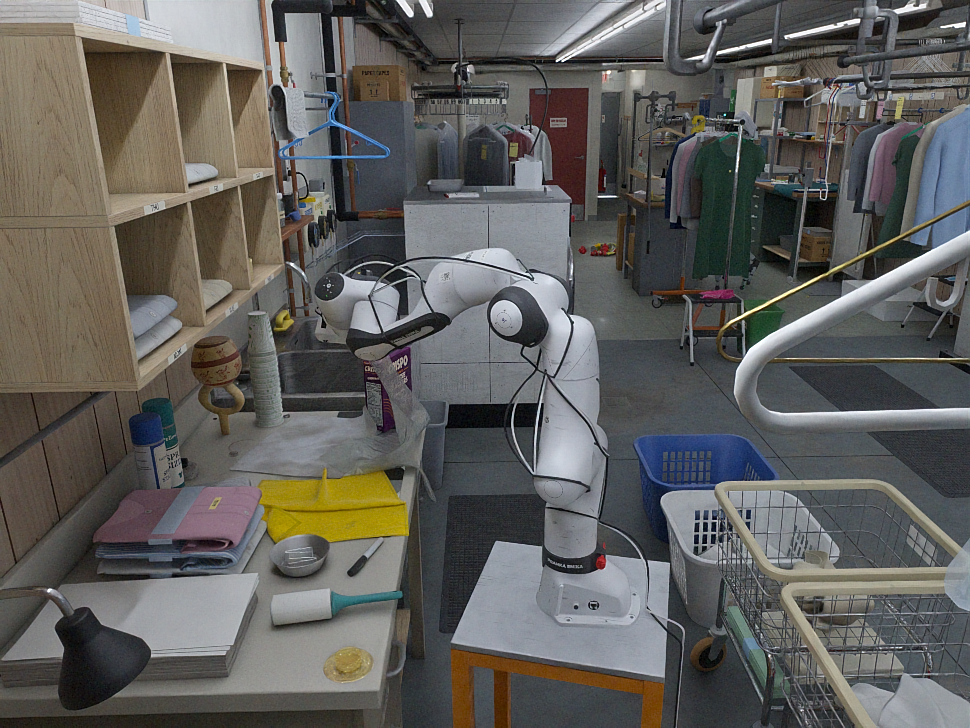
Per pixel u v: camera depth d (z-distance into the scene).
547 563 1.572
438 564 3.060
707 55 0.922
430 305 1.516
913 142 5.996
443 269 1.503
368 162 4.687
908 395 4.773
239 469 1.927
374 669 1.241
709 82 12.765
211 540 1.481
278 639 1.313
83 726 1.246
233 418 2.256
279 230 1.922
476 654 1.507
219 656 1.214
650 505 3.269
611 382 5.062
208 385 2.055
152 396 1.953
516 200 3.936
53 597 0.946
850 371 5.211
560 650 1.486
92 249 1.048
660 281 7.303
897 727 1.619
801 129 9.166
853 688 1.781
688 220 6.220
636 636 1.523
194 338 1.339
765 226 8.758
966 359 0.326
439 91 7.475
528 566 1.758
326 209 3.722
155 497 1.580
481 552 3.129
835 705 1.822
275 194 1.890
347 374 2.839
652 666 1.441
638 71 13.468
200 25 2.334
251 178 1.689
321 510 1.713
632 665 1.444
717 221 5.655
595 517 1.540
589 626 1.549
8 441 1.359
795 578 1.842
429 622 2.715
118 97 1.259
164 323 1.305
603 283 7.905
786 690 2.045
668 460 3.509
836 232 7.695
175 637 1.247
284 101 2.205
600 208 13.749
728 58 11.101
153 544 1.433
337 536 1.620
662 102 13.065
